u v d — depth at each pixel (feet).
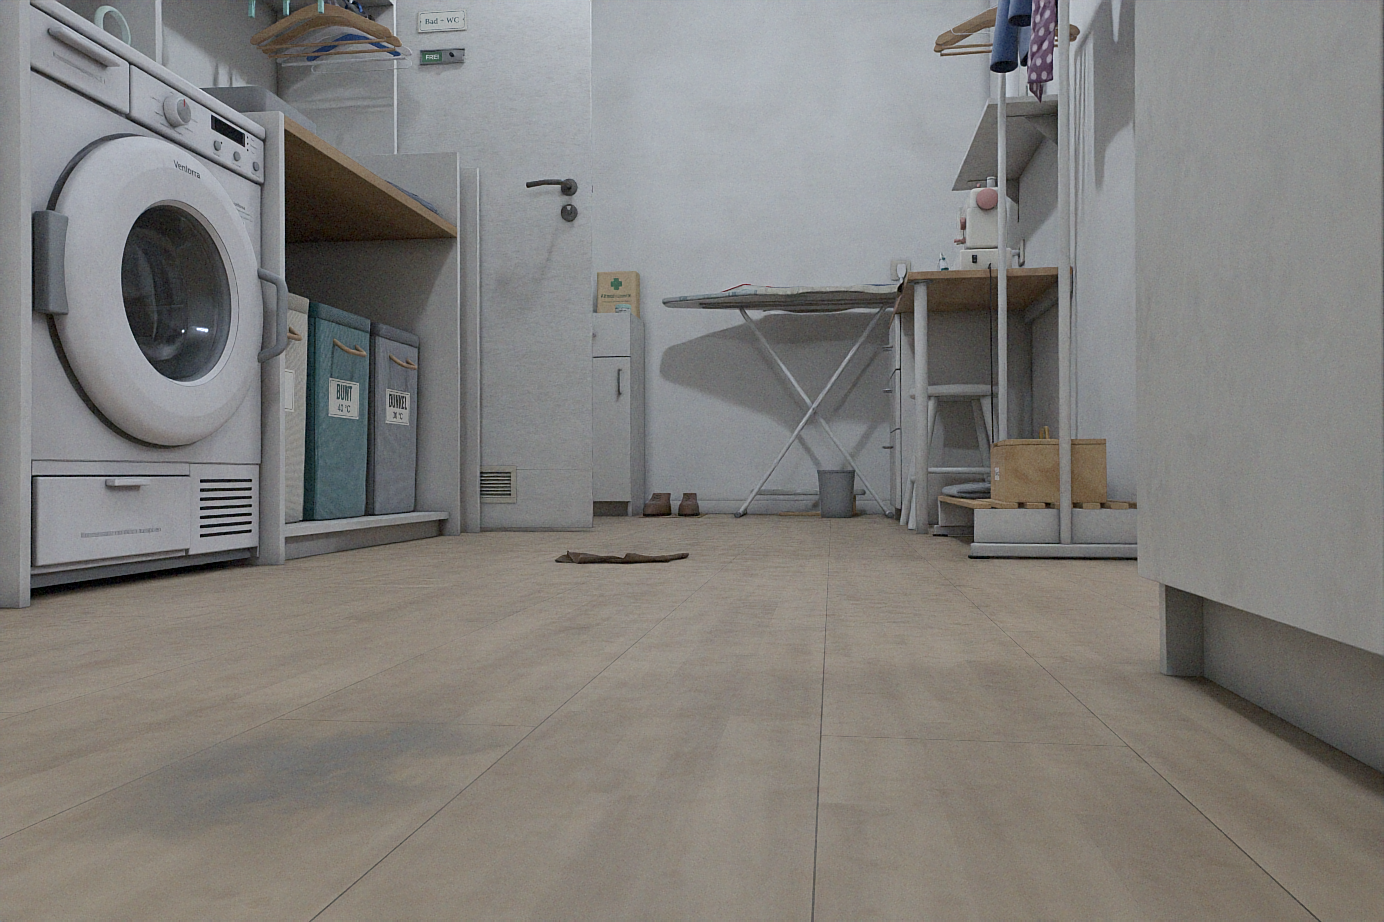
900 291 10.095
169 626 3.844
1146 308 2.804
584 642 3.422
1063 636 3.528
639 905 1.334
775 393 14.591
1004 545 6.743
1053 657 3.125
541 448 10.185
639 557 6.473
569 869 1.456
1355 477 1.697
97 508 5.031
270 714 2.414
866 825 1.634
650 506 13.569
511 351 10.240
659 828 1.622
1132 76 7.487
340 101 10.251
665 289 14.830
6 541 4.421
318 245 9.735
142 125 5.414
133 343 5.086
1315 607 1.838
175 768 1.976
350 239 9.612
